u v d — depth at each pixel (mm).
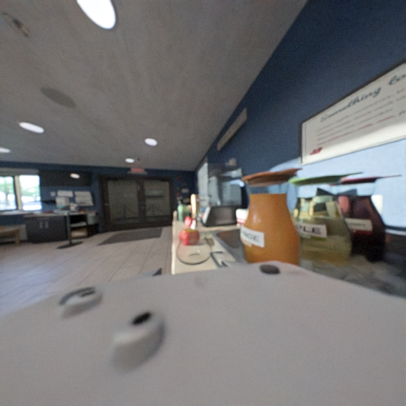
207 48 639
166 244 1960
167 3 489
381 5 325
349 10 382
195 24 550
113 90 866
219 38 600
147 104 1001
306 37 502
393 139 311
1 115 1080
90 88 846
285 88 605
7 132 1338
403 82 298
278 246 141
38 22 531
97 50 635
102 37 585
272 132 697
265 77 724
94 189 2657
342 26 399
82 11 503
